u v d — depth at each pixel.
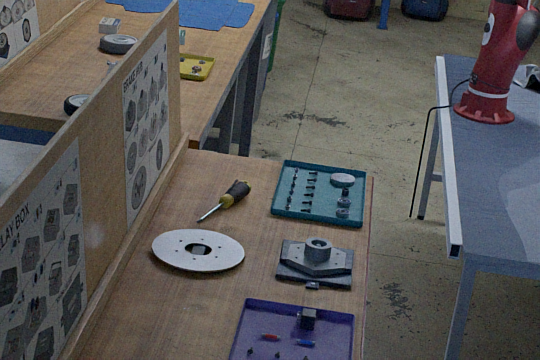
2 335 1.452
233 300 2.011
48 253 1.637
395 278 4.195
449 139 3.532
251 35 3.719
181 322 1.916
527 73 4.273
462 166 3.309
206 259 2.123
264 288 2.067
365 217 2.426
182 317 1.933
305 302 2.036
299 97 6.104
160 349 1.828
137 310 1.937
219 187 2.485
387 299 4.031
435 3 7.993
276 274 2.106
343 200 2.473
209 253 2.175
